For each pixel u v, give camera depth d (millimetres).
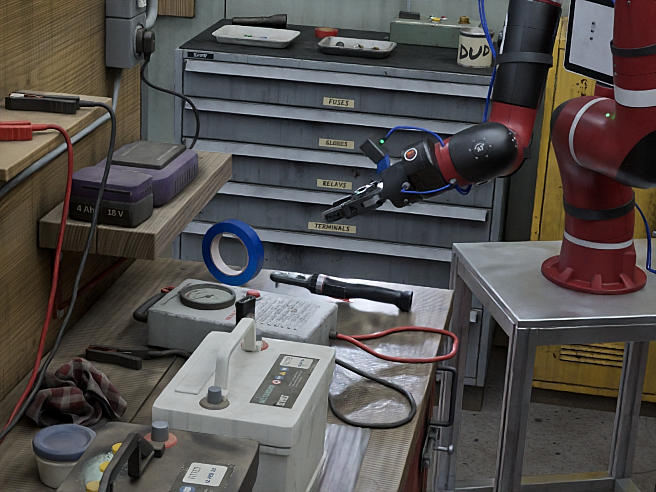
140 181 2039
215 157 2416
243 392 1660
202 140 3620
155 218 2087
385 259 3638
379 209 3564
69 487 1339
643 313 2571
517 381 2552
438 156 2283
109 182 2027
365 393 2076
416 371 2160
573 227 2679
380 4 3898
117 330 2253
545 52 2372
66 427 1806
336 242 3631
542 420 3710
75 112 1828
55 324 2192
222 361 1638
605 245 2657
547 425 3683
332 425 1960
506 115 2393
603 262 2666
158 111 4127
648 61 2318
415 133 3512
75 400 1916
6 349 2000
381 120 3502
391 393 2080
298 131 3569
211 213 3689
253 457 1418
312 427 1724
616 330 2561
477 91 3429
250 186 3634
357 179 3581
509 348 2561
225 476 1375
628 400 3074
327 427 1956
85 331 2242
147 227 2046
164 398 1634
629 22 2295
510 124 2390
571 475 3143
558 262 2741
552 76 3500
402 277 3646
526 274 2737
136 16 2288
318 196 3600
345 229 3631
